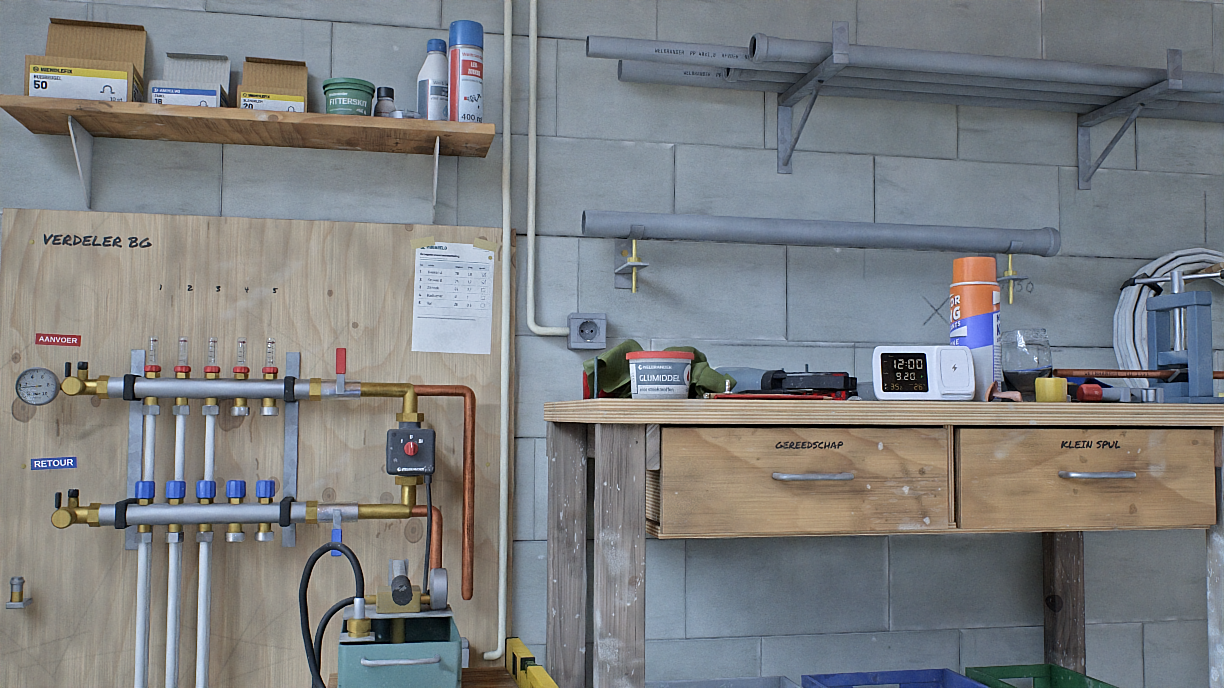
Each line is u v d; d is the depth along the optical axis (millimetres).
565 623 2117
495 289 2179
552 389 2210
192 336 2058
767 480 1698
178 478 1982
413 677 1561
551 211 2231
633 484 1665
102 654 1995
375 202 2159
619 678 1644
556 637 2112
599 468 1662
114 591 2005
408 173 2176
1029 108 2412
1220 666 1873
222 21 2119
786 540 2293
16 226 2006
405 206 2171
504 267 2165
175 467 1984
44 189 2037
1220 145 2564
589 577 2204
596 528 1676
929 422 1746
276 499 2072
